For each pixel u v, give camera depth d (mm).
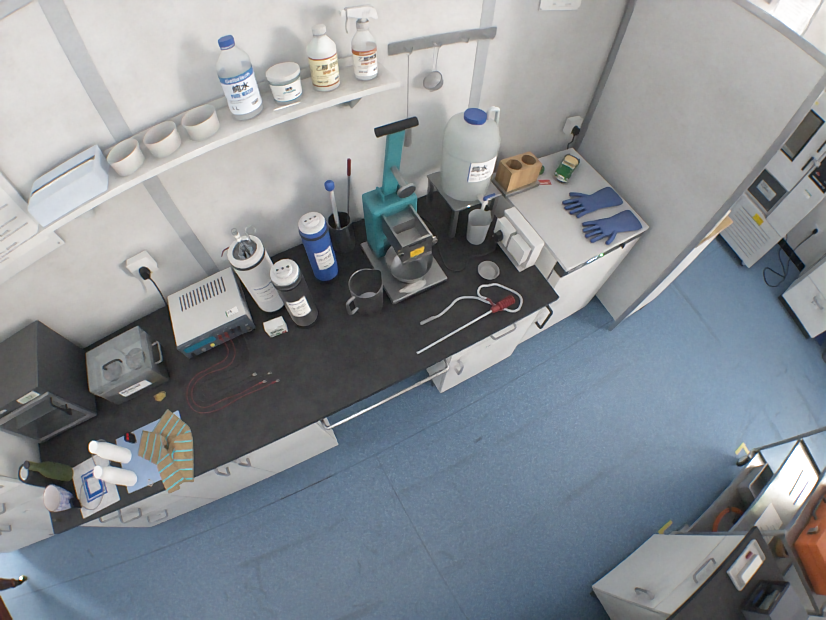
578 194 1653
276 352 1332
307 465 1889
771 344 2292
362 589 1611
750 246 2433
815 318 2151
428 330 1393
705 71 1074
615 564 1666
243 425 1206
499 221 1481
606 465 1922
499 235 1492
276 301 1344
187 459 1134
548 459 1940
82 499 1012
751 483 1589
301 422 1223
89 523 1119
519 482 1883
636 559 1519
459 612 1569
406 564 1680
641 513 1790
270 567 1630
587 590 1608
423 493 1849
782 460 1883
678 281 2510
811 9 1548
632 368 2192
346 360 1330
